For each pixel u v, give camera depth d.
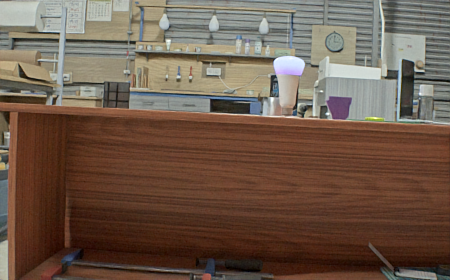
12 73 3.775
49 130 1.412
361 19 7.213
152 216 1.567
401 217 1.533
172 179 1.558
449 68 7.189
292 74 1.257
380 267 1.518
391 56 7.111
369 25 7.217
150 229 1.569
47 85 4.383
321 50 7.127
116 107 1.236
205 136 1.548
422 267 1.508
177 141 1.552
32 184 1.309
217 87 7.168
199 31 7.319
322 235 1.546
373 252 1.542
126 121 1.556
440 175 1.522
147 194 1.564
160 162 1.558
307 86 7.182
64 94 6.811
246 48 7.023
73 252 1.445
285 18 7.282
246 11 7.297
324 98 3.373
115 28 7.273
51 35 7.315
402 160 1.525
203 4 7.306
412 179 1.526
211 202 1.556
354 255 1.545
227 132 1.544
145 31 7.255
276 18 7.287
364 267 1.516
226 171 1.550
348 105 1.437
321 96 3.524
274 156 1.541
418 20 7.197
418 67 7.053
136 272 1.370
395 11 7.209
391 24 7.216
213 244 1.562
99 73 7.305
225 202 1.555
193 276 1.300
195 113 1.185
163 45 7.192
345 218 1.541
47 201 1.417
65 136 1.544
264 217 1.551
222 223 1.558
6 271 2.019
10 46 7.358
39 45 7.420
